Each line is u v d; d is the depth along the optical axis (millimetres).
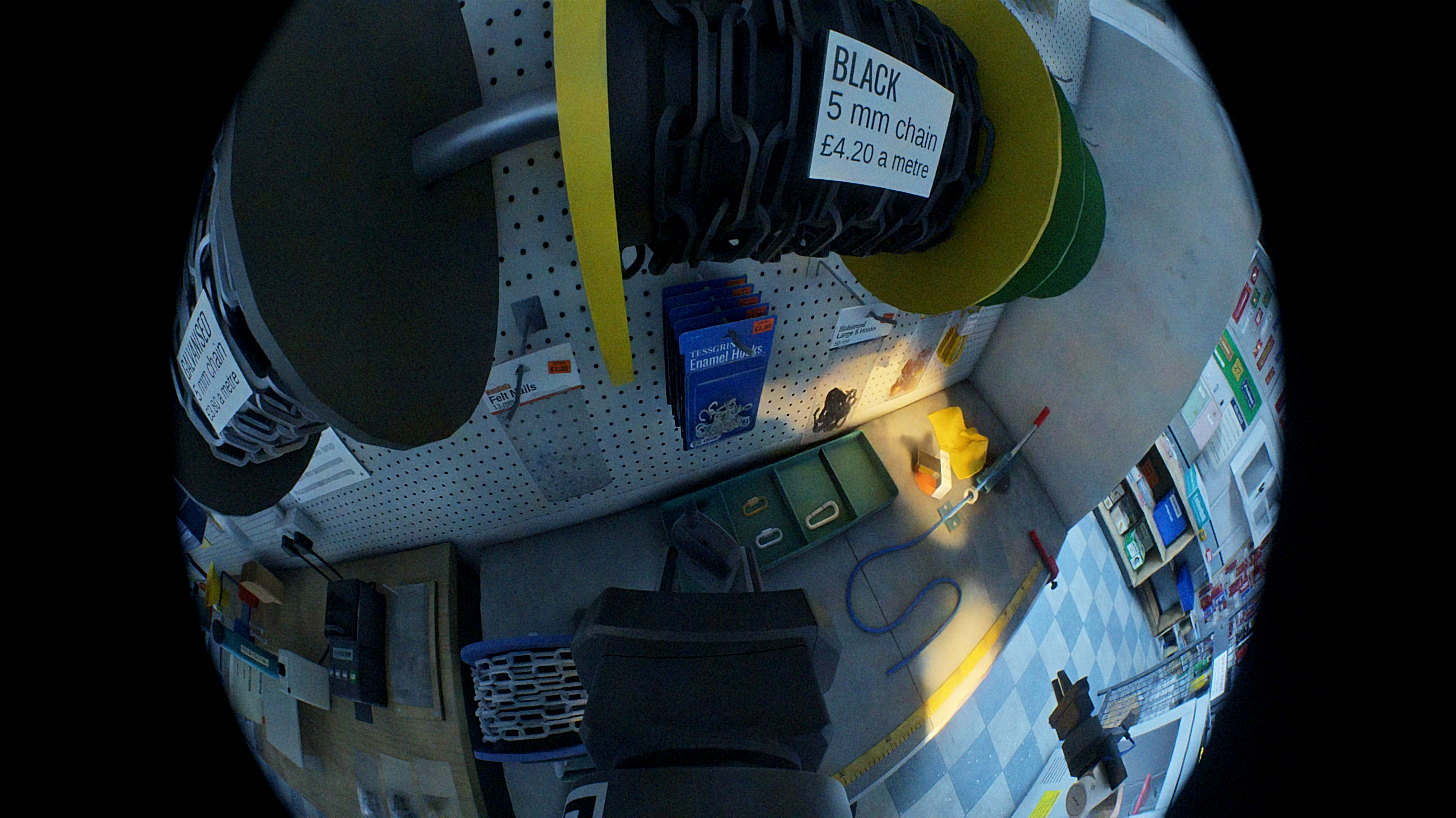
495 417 363
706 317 297
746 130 80
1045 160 82
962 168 109
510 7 111
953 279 166
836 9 61
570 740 240
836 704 418
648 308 364
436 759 215
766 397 563
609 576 535
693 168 97
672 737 65
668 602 122
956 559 573
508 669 250
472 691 372
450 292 120
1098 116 237
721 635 108
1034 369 695
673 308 297
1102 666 739
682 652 101
